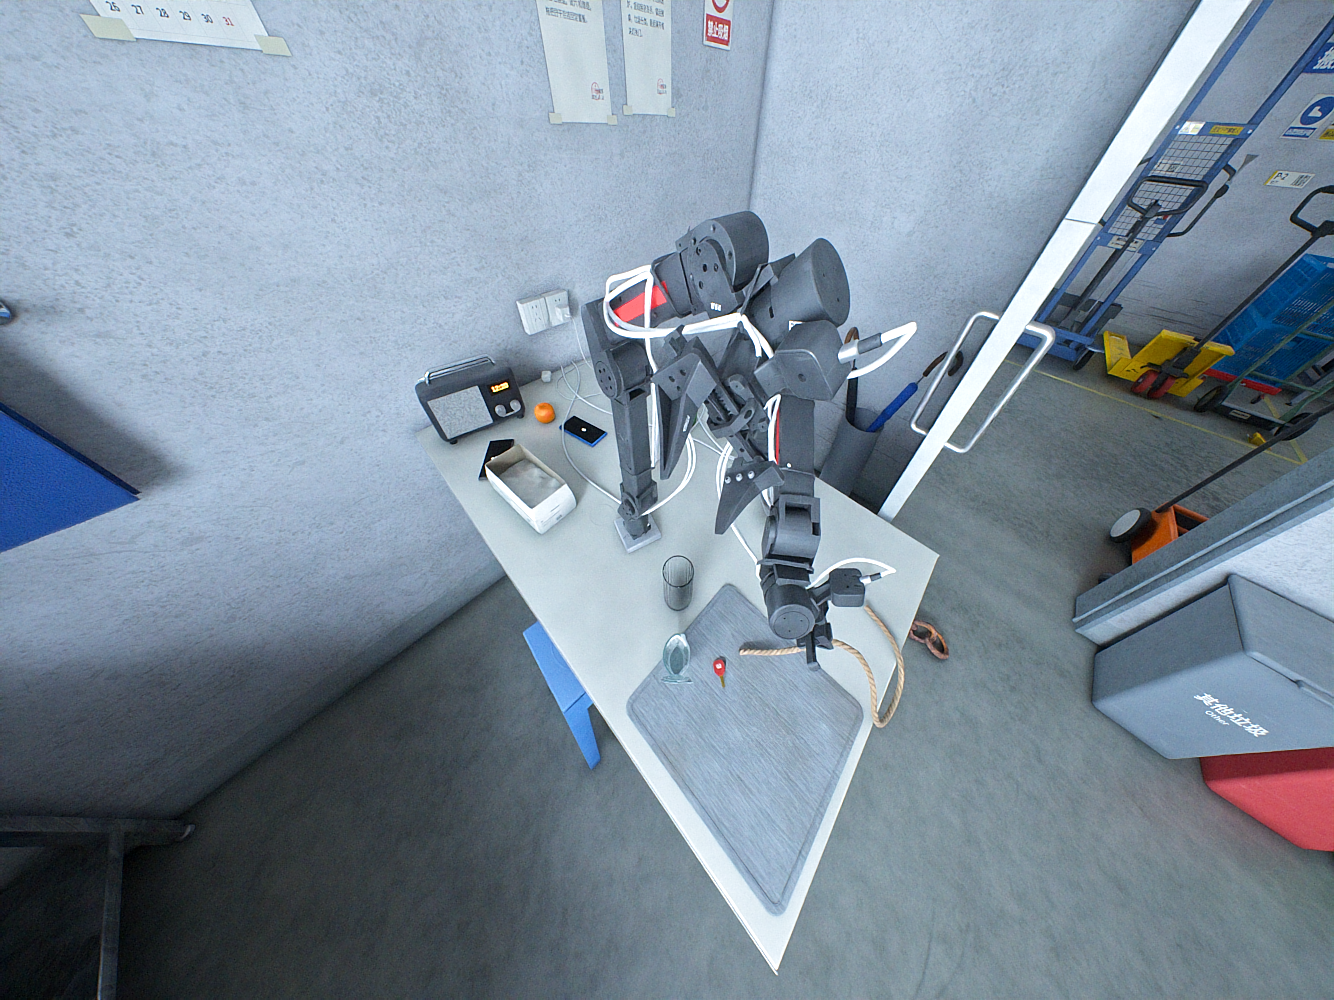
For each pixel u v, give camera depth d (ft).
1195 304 10.686
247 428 2.490
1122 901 3.243
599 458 3.180
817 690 1.983
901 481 2.732
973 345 4.292
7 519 1.824
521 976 2.807
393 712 3.941
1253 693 3.196
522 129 2.886
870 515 2.883
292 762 3.612
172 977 2.725
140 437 2.165
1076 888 3.284
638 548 2.554
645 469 2.111
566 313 3.687
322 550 3.198
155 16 1.648
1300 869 3.445
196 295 2.083
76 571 2.216
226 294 2.161
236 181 2.009
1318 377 9.842
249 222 2.105
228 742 3.345
